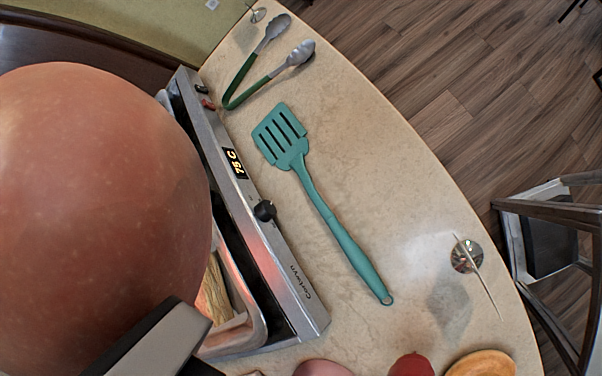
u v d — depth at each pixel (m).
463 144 0.908
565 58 0.556
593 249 0.177
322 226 0.303
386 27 1.072
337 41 1.220
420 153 0.243
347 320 0.281
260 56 0.364
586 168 0.556
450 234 0.225
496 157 0.830
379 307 0.261
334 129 0.296
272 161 0.337
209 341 0.323
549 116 0.670
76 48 0.808
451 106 0.930
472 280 0.208
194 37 1.485
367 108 0.274
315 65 0.311
